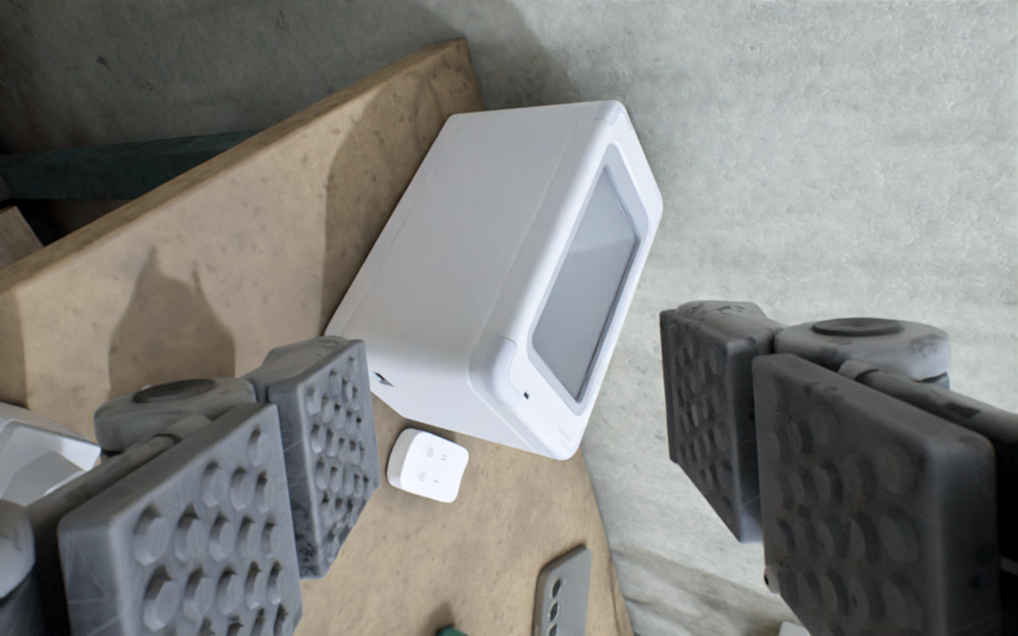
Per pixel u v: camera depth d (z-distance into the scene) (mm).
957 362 338
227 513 52
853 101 299
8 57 741
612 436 524
